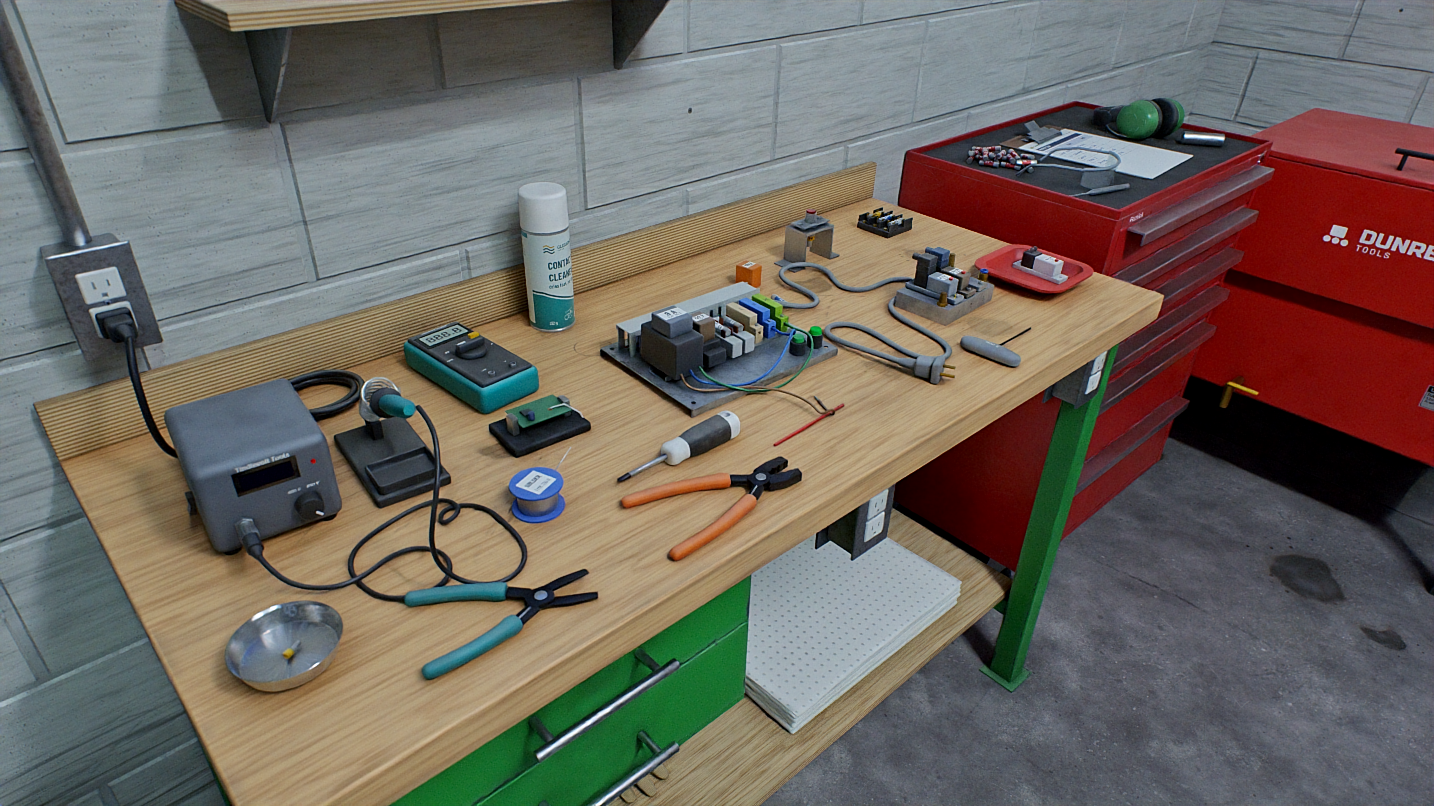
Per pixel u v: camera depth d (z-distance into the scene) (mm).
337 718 718
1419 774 1753
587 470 1005
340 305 1158
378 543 894
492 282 1276
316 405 1105
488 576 858
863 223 1648
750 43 1452
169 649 775
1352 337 2123
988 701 1866
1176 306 1972
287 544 890
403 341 1219
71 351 980
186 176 981
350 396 1095
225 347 1083
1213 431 2757
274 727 710
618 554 888
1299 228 2099
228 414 894
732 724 1540
